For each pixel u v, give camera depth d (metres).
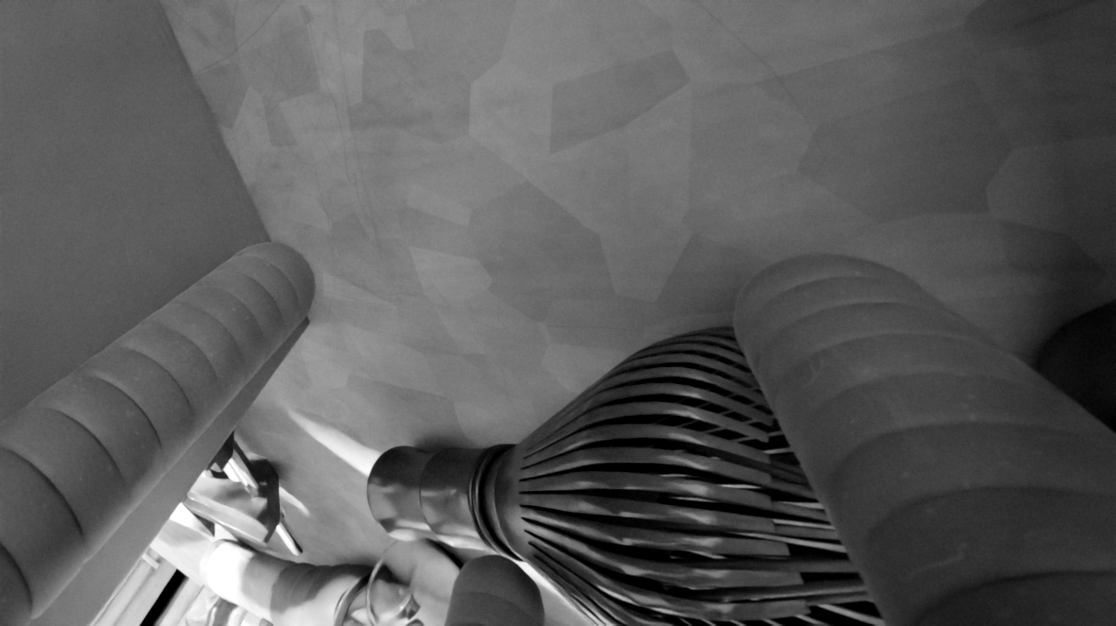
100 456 0.054
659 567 0.066
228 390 0.072
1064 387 0.071
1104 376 0.066
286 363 0.188
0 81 0.091
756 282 0.065
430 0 0.087
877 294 0.053
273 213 0.141
